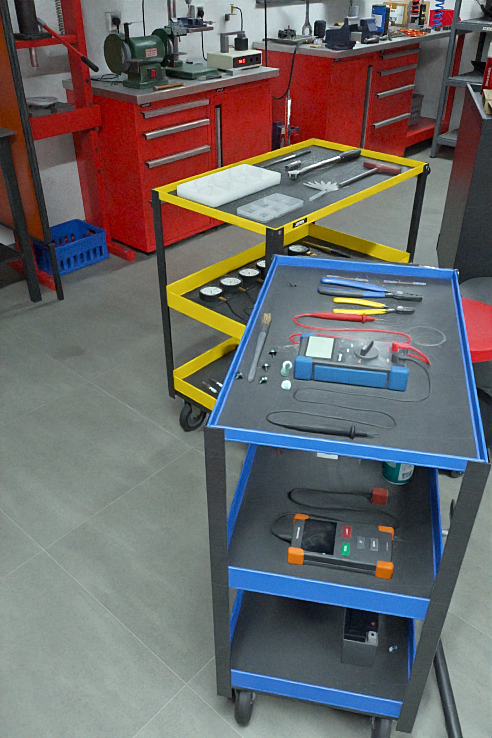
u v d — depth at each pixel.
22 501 1.976
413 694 1.172
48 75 3.249
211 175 1.845
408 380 1.031
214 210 1.634
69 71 3.327
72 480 2.053
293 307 1.236
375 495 1.251
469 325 1.905
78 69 3.049
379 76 4.373
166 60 3.181
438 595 1.004
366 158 2.088
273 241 1.535
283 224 1.599
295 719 1.424
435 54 5.330
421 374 1.046
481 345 1.813
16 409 2.364
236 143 3.650
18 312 2.981
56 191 3.542
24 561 1.785
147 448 2.184
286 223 1.605
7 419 2.314
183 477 2.066
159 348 2.720
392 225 3.907
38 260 3.328
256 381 1.028
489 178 2.332
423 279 1.340
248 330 1.140
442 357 1.089
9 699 1.460
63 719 1.423
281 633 1.380
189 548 1.825
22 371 2.573
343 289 1.272
